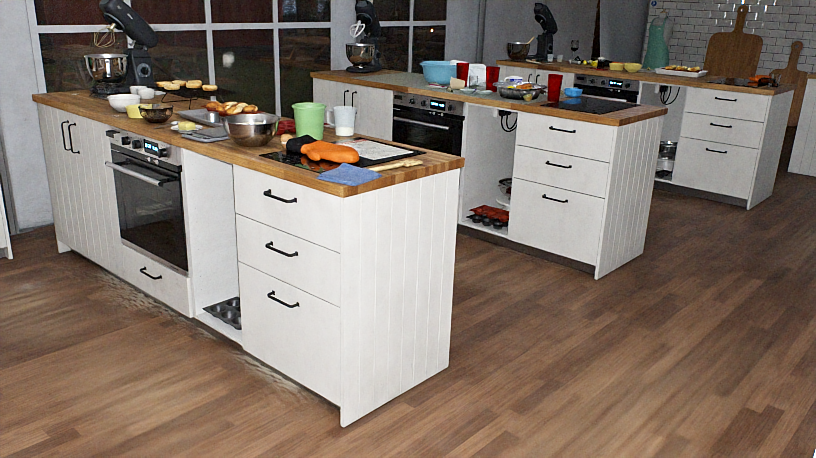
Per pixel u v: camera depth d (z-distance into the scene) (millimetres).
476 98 4160
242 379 2800
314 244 2383
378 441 2447
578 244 3934
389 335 2582
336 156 2452
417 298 2658
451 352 3068
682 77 5634
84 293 3514
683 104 6051
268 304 2661
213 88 3512
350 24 5986
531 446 2450
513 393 2771
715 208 5339
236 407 2614
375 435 2479
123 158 3198
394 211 2428
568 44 8680
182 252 3025
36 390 2676
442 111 4376
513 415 2626
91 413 2547
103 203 3456
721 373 2976
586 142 3756
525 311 3491
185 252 3017
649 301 3657
